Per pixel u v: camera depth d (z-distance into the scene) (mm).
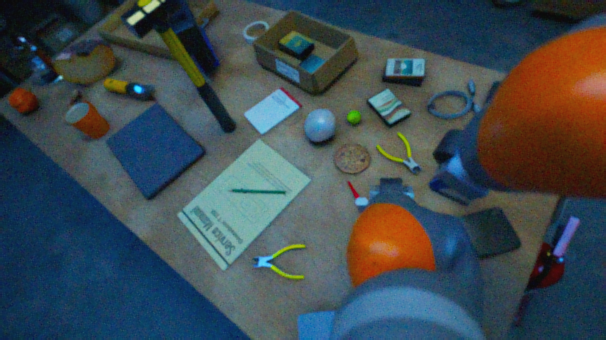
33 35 2533
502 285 604
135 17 577
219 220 779
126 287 1593
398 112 833
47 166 2136
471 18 2104
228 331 1400
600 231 1330
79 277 1670
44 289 1672
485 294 601
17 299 1672
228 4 1273
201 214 797
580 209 1387
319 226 730
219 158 884
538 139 226
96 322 1530
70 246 1778
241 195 803
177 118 996
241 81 1028
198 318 1452
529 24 1984
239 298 681
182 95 1047
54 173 2091
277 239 733
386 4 2340
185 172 881
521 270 611
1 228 1937
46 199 1988
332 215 738
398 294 252
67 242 1795
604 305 1202
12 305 1660
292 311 649
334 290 654
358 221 429
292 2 2573
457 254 374
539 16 1990
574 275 1268
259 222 756
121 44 1248
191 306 1485
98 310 1559
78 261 1720
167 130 949
